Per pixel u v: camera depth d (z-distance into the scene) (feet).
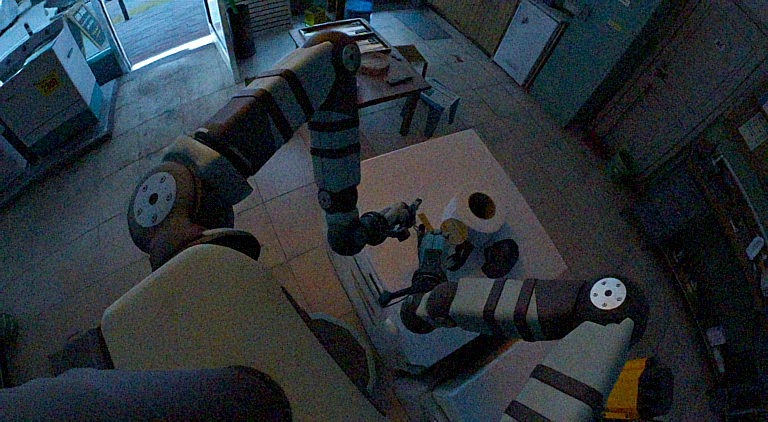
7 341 2.626
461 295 1.244
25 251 3.673
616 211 7.150
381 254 2.503
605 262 6.275
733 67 3.374
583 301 0.847
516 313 1.004
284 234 5.295
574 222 6.623
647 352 5.339
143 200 0.751
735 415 3.979
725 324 5.313
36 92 3.198
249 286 0.676
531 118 8.111
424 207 2.777
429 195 2.846
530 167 7.137
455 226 2.153
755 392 3.804
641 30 4.565
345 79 1.267
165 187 0.767
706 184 4.309
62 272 3.868
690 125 5.235
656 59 5.348
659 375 1.340
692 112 5.023
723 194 4.464
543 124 8.112
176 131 5.886
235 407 0.314
